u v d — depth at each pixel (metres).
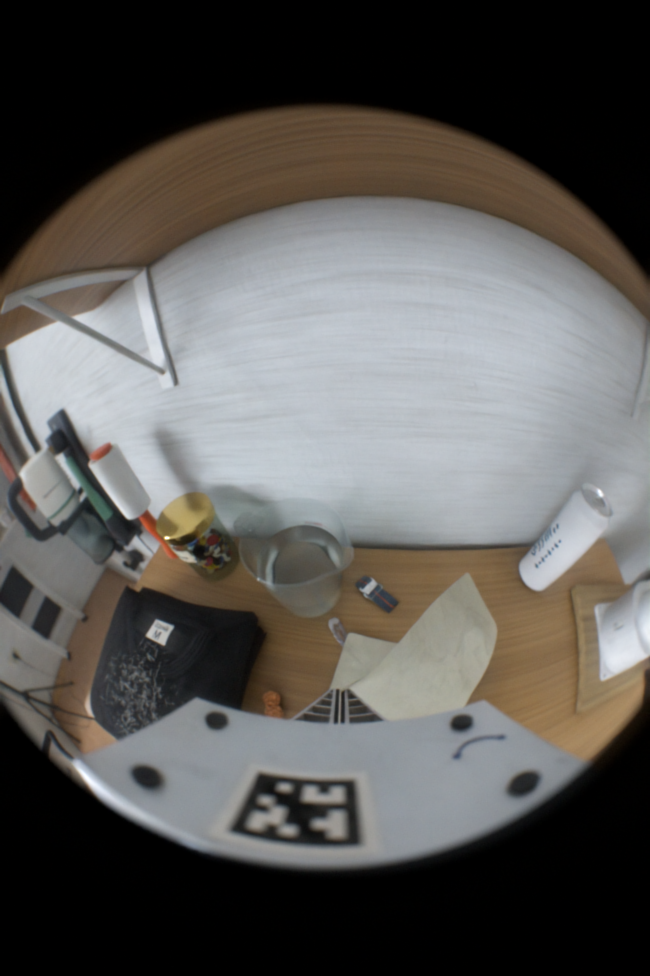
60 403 0.235
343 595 0.275
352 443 0.231
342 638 0.232
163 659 0.157
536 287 0.084
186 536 0.231
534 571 0.212
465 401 0.177
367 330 0.155
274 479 0.283
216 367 0.192
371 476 0.256
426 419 0.199
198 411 0.229
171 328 0.162
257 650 0.215
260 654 0.220
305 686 0.189
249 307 0.150
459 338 0.142
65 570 0.834
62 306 0.068
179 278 0.126
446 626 0.158
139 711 0.103
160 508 0.390
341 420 0.216
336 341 0.165
